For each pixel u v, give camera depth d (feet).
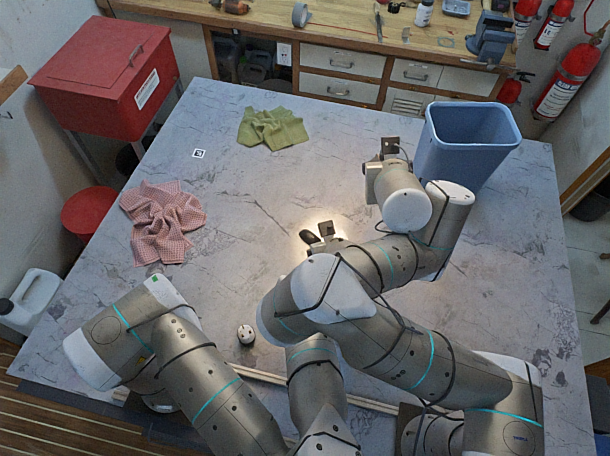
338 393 2.191
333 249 3.081
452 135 4.398
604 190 7.664
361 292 1.813
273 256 4.081
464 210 2.514
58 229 6.291
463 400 1.940
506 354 3.611
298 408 2.131
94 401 3.283
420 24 5.856
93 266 3.945
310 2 6.172
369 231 4.292
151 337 2.208
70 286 3.821
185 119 5.141
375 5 6.026
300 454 1.840
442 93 6.195
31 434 5.367
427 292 3.921
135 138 5.425
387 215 2.481
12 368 3.392
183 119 5.139
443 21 6.009
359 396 3.369
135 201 4.321
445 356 1.917
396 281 2.376
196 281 3.897
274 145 4.891
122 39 5.460
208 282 3.895
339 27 5.799
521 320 3.796
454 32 5.855
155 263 3.988
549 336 3.719
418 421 3.132
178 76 6.232
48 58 5.422
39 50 5.251
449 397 1.928
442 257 2.683
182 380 2.066
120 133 5.342
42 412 5.518
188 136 4.975
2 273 5.394
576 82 6.938
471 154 3.839
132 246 4.014
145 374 2.415
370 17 5.997
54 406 5.565
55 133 5.821
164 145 4.876
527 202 4.590
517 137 3.813
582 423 3.316
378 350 1.793
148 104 5.539
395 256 2.366
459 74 5.871
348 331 1.789
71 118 5.304
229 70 8.301
